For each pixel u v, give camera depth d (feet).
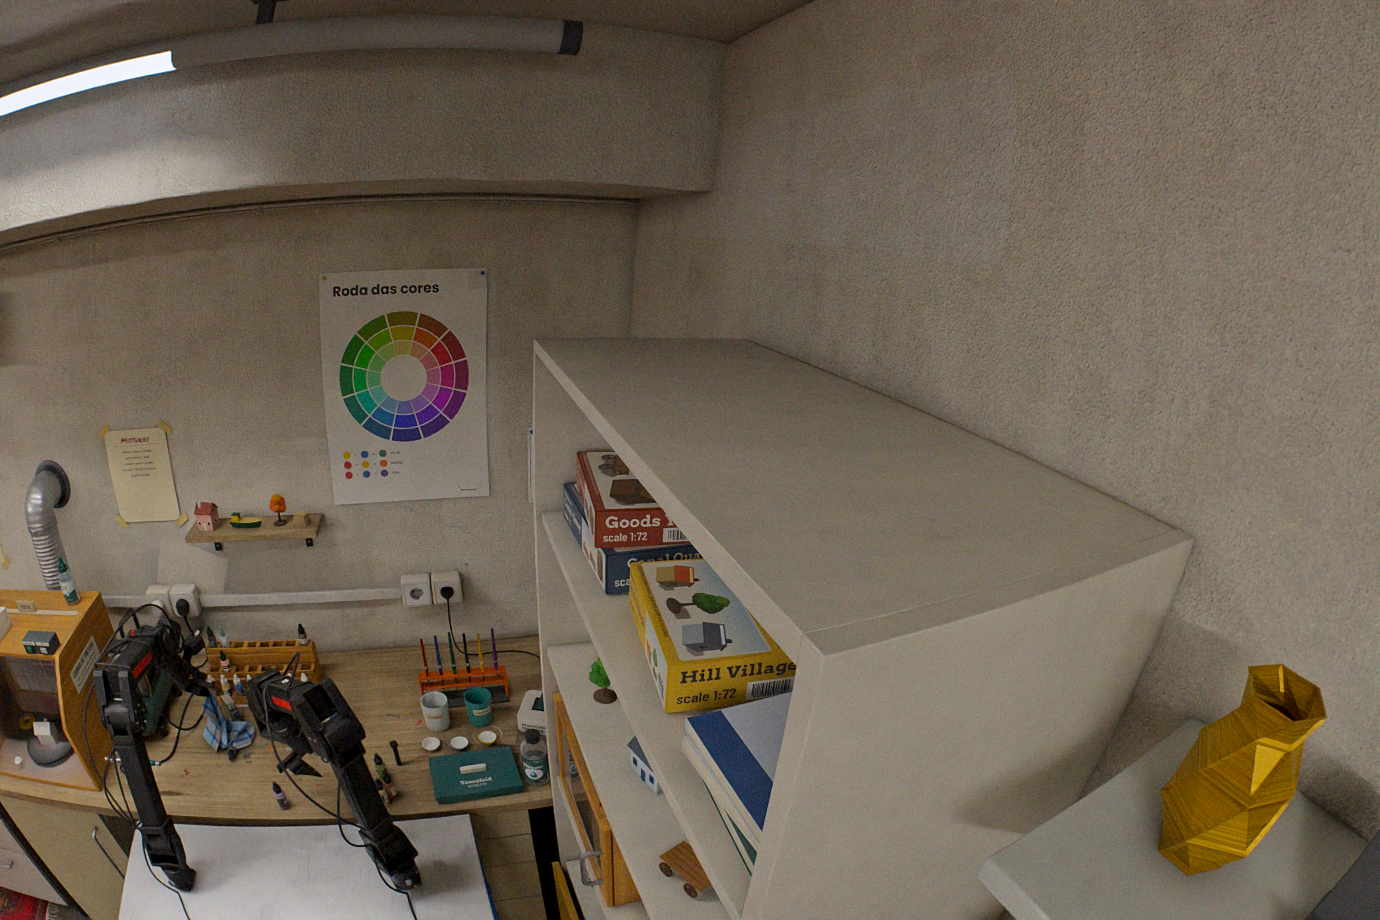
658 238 4.755
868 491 1.443
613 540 2.593
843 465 1.603
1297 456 1.010
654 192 4.231
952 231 2.038
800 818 0.960
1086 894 0.796
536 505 3.280
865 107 2.383
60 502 3.807
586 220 5.095
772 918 1.072
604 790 2.564
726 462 1.562
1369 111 0.673
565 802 3.687
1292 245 0.964
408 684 5.101
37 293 3.258
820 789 0.949
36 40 1.432
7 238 2.549
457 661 5.530
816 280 2.851
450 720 4.766
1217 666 1.188
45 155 2.049
